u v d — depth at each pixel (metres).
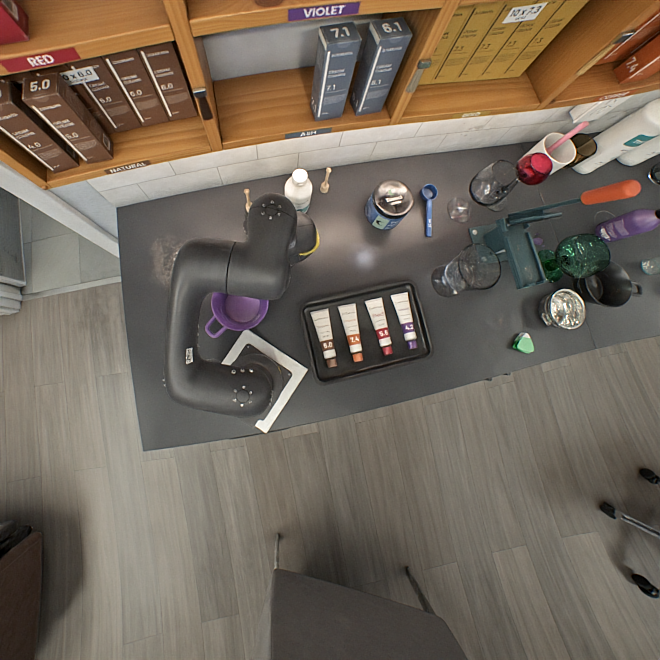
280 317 0.841
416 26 0.393
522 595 1.472
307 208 0.878
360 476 1.587
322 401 0.798
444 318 0.842
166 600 1.455
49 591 1.461
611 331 0.835
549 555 1.507
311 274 0.864
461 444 1.618
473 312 0.845
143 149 0.517
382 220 0.835
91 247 1.831
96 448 1.601
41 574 1.376
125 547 1.501
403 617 1.136
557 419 1.642
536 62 0.537
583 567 1.500
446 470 1.591
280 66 0.544
